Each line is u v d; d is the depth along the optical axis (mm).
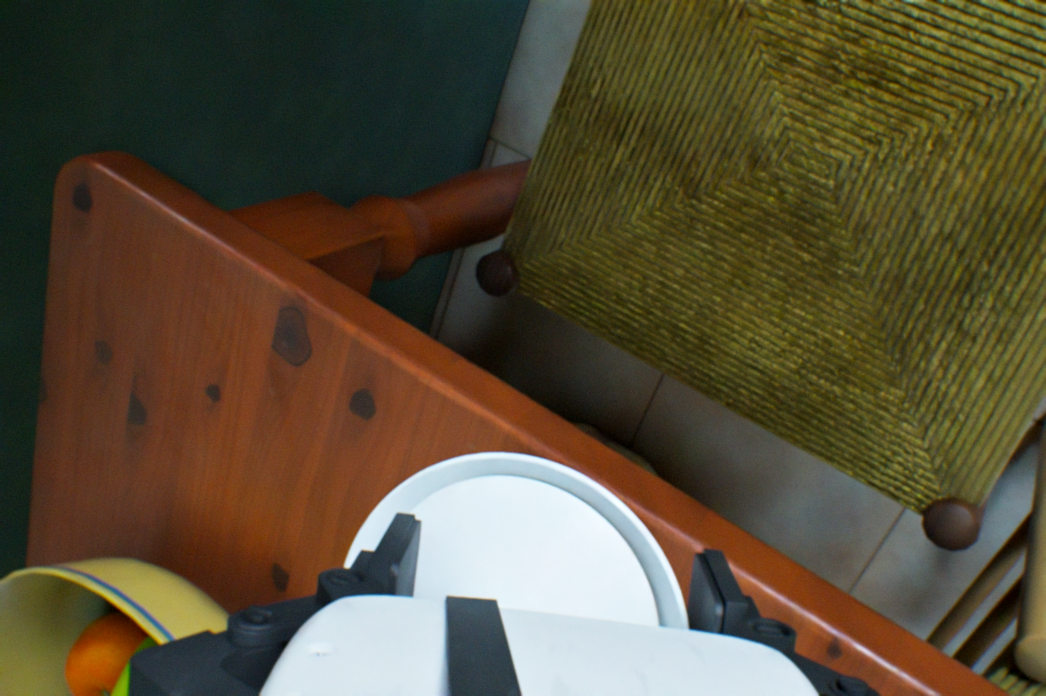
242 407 502
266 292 468
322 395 469
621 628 187
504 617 185
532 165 720
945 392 613
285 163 797
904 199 591
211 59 670
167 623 479
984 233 574
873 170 596
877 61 575
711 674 168
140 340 527
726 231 653
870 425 643
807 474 1168
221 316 489
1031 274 568
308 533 505
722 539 396
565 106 690
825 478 1158
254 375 490
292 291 461
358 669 156
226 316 487
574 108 685
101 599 585
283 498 507
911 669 364
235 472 520
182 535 562
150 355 527
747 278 655
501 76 1042
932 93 565
